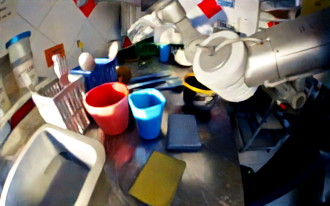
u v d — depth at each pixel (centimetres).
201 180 19.8
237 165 21.8
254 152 113.6
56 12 25.4
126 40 88.3
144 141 27.4
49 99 16.5
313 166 16.2
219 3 95.7
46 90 21.5
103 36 60.3
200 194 17.5
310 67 7.7
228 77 15.0
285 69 10.6
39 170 11.5
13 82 15.5
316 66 6.9
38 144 13.0
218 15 103.9
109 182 17.0
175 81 50.1
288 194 56.8
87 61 23.6
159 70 63.3
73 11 33.5
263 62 12.3
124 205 15.2
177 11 35.6
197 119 34.1
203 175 20.7
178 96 43.5
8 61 11.9
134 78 53.0
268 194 33.6
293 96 38.8
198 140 26.1
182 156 24.5
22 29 13.8
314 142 18.9
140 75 57.5
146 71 61.8
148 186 17.5
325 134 13.9
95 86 31.0
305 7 11.6
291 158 30.5
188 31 31.9
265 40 11.9
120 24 66.3
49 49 28.6
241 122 156.7
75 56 43.8
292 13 21.0
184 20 37.6
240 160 107.8
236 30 97.3
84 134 27.0
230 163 22.4
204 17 108.7
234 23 97.7
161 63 73.0
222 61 15.5
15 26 10.2
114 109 22.9
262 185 43.4
